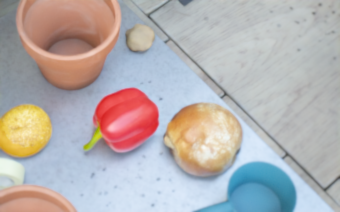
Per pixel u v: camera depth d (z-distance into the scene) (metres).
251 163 0.951
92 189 0.987
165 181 0.994
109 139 0.965
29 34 1.008
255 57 1.102
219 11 1.146
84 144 1.004
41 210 0.882
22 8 0.993
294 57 1.103
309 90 1.073
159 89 1.070
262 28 1.130
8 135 0.993
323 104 1.061
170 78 1.080
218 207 0.914
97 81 1.075
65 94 1.063
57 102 1.056
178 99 1.061
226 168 0.988
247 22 1.136
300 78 1.084
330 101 1.064
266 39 1.120
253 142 1.027
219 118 0.979
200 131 0.970
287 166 1.008
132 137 0.978
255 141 1.028
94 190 0.986
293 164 1.011
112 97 0.988
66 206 0.847
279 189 0.969
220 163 0.969
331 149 1.024
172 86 1.073
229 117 0.988
